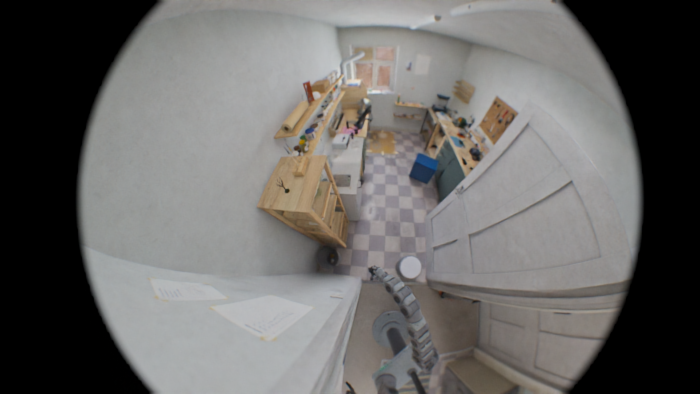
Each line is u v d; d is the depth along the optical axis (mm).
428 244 1783
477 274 745
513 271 460
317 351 159
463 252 984
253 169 642
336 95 1671
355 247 1926
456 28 658
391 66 2010
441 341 1156
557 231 252
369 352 1180
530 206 425
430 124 2705
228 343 104
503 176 639
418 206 2208
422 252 1834
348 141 1755
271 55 505
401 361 620
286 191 708
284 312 311
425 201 2249
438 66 1708
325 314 372
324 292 683
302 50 771
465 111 1884
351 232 2041
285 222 934
